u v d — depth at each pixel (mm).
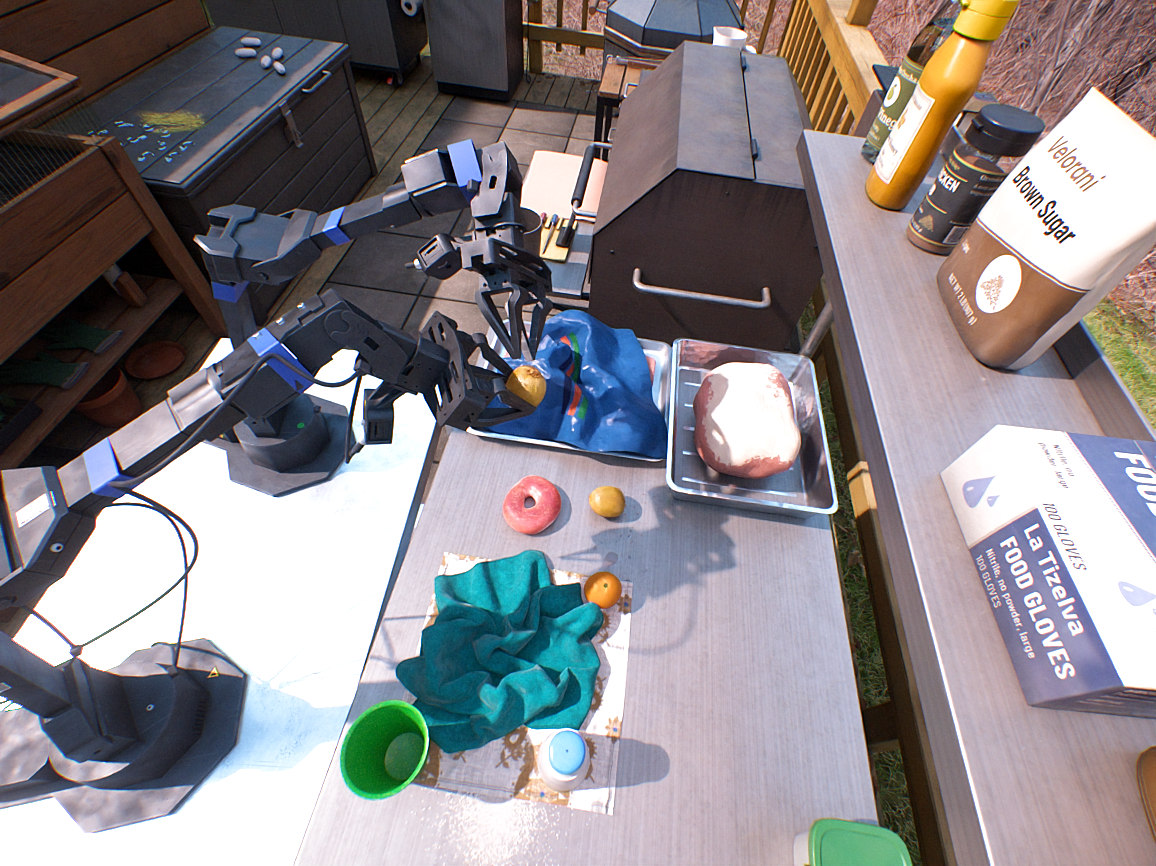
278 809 634
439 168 548
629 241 1074
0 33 1721
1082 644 258
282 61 2298
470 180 554
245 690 705
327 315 427
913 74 572
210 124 1929
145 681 631
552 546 772
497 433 872
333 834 557
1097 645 251
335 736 682
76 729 524
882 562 1442
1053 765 269
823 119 2605
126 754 588
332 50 2412
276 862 605
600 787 600
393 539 848
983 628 310
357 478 909
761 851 579
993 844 247
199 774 640
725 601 744
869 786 624
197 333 2146
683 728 644
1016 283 407
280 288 2284
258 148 2028
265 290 2189
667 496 839
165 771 636
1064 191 381
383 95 3560
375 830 562
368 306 2324
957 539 344
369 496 890
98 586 768
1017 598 298
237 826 621
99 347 1699
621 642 698
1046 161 403
